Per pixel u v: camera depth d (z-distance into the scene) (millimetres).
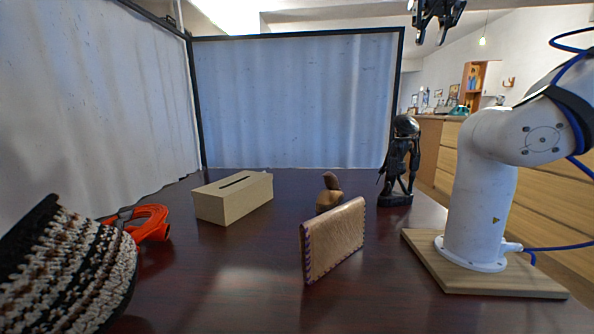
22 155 525
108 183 726
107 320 280
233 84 1241
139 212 620
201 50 1214
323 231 419
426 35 5861
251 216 707
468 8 2625
